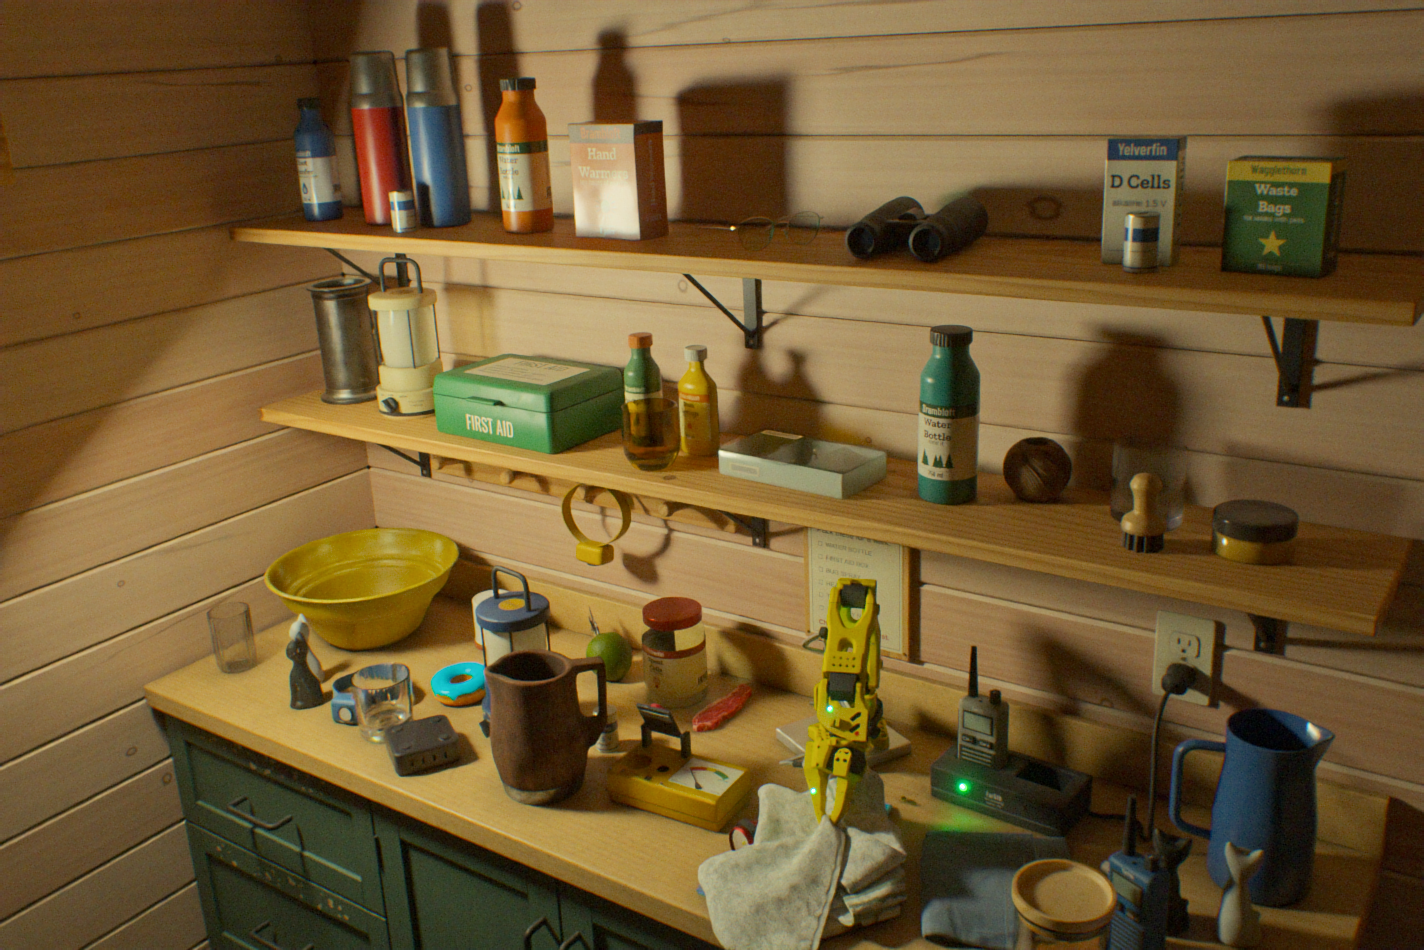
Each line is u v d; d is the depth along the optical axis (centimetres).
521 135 178.4
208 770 208.4
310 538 233.0
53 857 200.4
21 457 187.6
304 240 197.8
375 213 198.3
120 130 193.0
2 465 185.5
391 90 194.1
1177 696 161.0
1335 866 149.6
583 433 187.7
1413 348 135.6
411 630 218.1
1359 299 116.0
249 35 208.6
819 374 178.9
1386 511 141.6
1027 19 149.1
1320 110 134.4
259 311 217.4
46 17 181.8
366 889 189.7
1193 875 149.2
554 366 195.9
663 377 195.0
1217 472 151.0
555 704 166.1
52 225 186.6
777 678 196.2
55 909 201.9
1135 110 145.0
